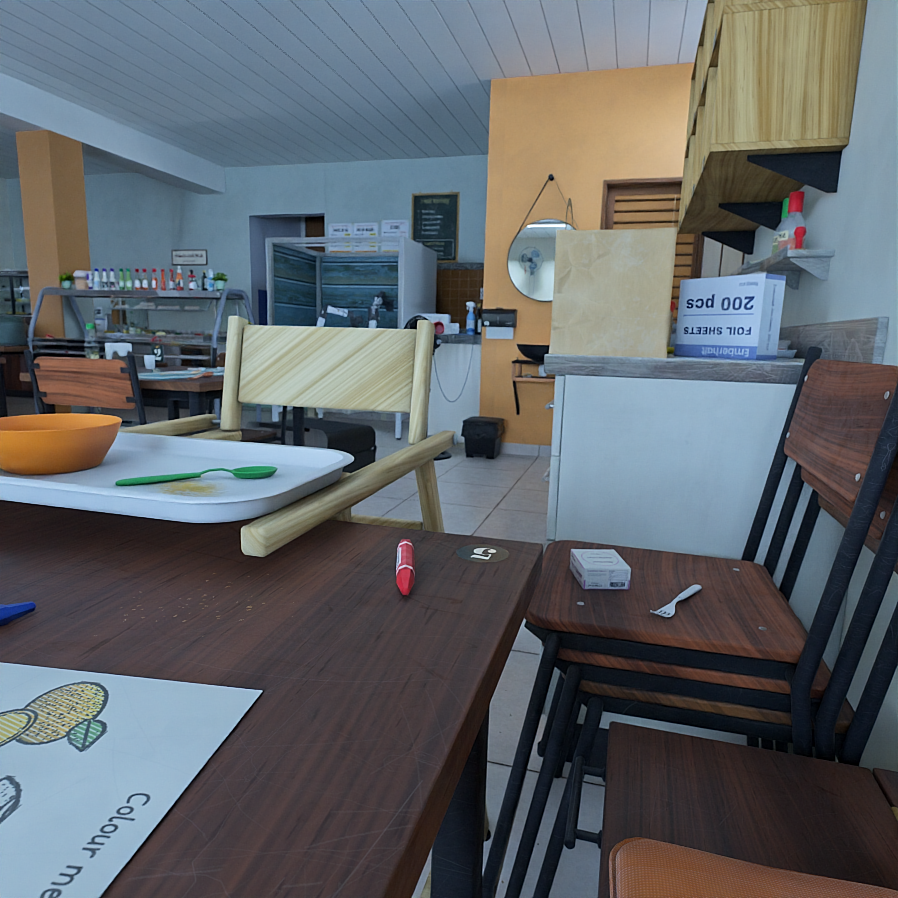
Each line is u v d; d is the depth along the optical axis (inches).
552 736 34.68
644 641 33.80
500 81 185.50
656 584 40.35
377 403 38.64
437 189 270.87
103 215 318.89
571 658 34.95
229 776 10.04
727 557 48.76
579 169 183.51
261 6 148.21
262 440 115.08
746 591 39.62
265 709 11.85
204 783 9.87
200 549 20.39
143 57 177.88
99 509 19.00
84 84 199.01
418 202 273.68
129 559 19.33
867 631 29.34
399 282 213.78
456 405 207.70
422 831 9.53
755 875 20.75
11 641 14.12
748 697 32.95
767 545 47.81
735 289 51.38
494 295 196.28
